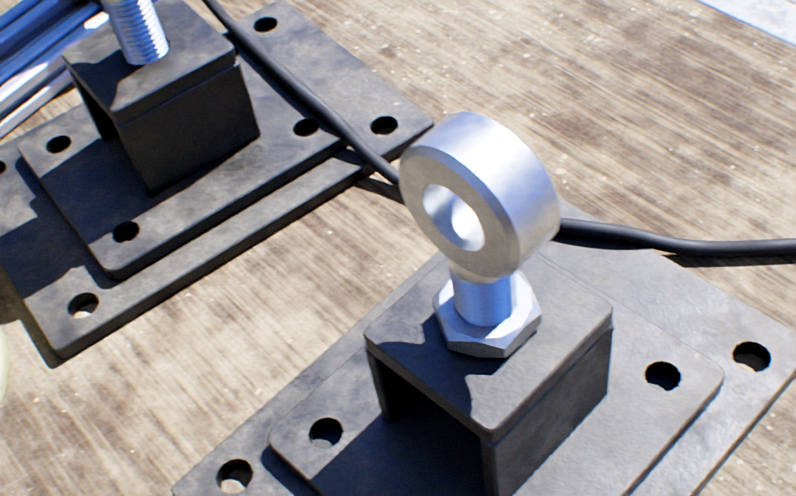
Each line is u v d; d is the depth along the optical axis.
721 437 0.333
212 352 0.394
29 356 0.405
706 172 0.422
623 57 0.476
